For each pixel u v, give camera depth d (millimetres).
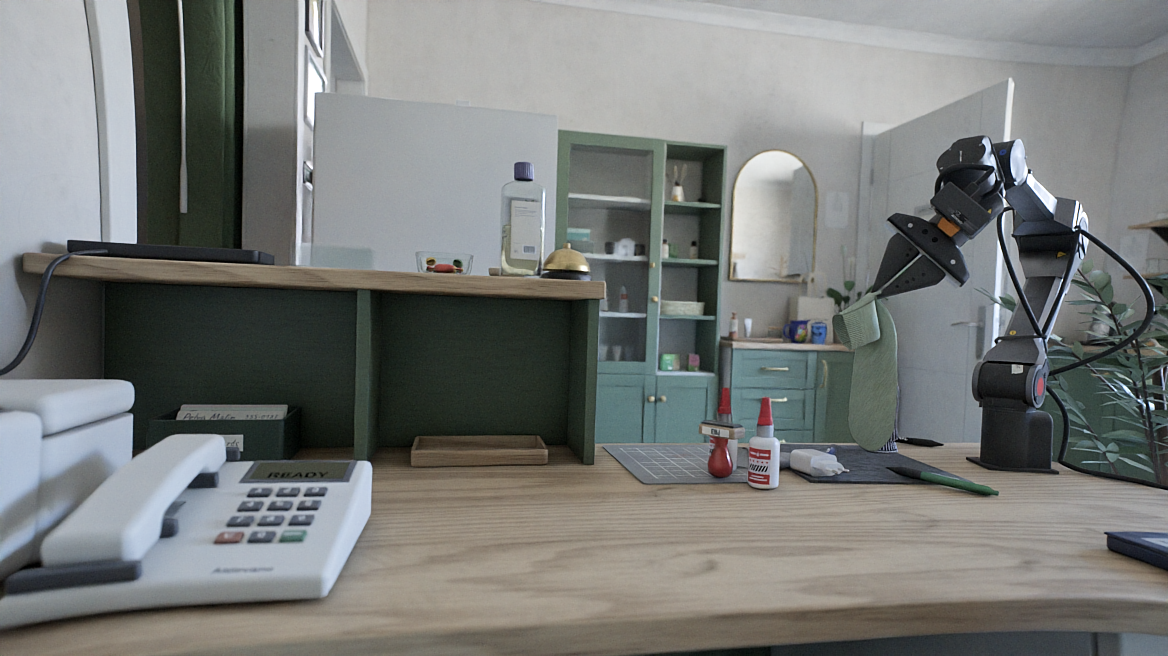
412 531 627
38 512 525
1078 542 673
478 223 1762
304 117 2049
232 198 1941
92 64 921
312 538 509
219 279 813
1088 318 4375
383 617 451
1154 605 552
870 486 868
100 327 931
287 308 971
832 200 3968
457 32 3494
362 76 3275
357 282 845
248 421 836
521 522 664
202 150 1862
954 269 886
